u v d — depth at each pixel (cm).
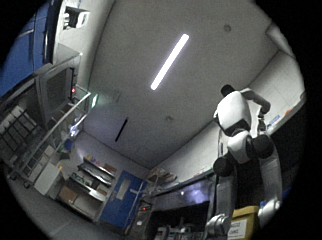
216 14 147.1
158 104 291.2
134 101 305.1
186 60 215.0
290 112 49.0
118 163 443.7
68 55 105.7
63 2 45.3
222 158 59.1
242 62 180.8
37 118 106.3
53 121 143.0
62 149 332.9
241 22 138.9
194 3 146.6
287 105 101.4
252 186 103.0
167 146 368.6
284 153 65.3
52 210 110.8
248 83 198.3
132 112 327.9
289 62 106.9
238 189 104.2
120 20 196.0
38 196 128.8
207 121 279.5
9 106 58.1
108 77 283.6
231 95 78.0
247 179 95.8
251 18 126.1
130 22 195.3
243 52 169.5
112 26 206.6
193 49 198.7
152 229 138.3
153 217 150.6
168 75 243.2
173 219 157.5
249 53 165.8
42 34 52.1
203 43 186.6
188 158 283.9
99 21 184.5
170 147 367.7
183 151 327.6
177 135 331.6
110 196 350.5
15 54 40.6
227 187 49.0
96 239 93.8
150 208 161.0
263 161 40.0
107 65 264.8
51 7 42.6
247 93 71.1
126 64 252.5
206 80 225.8
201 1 140.6
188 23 172.6
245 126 67.7
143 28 198.0
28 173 190.4
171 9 164.2
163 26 187.5
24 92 70.3
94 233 126.8
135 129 363.1
